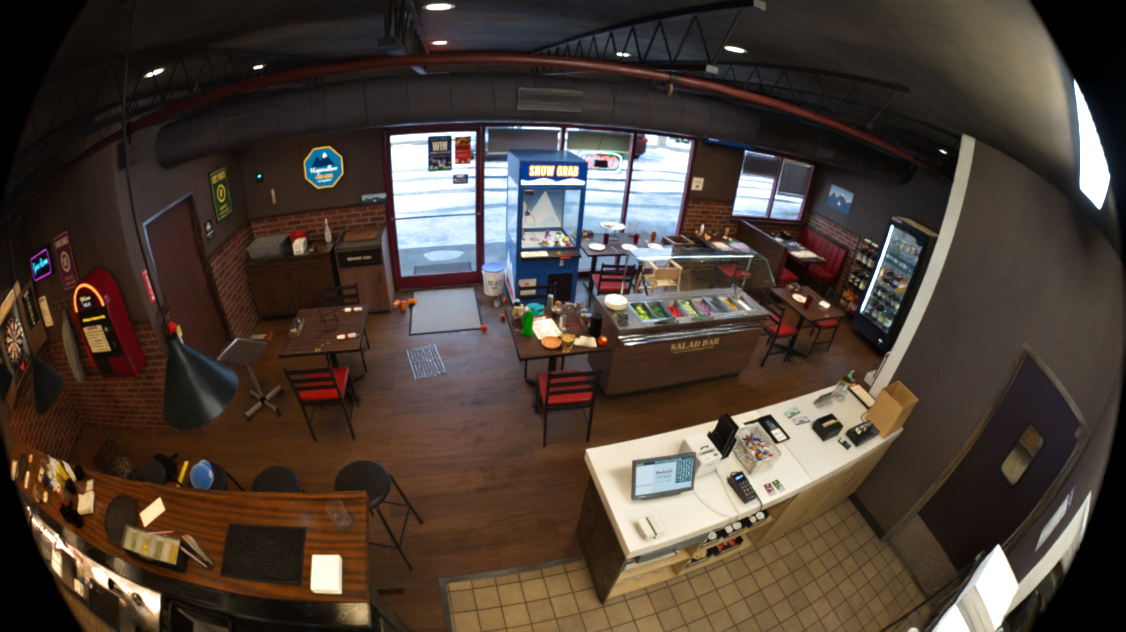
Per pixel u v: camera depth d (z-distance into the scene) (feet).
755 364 14.806
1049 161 1.926
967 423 5.613
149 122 2.990
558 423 11.749
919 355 7.179
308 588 3.846
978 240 5.227
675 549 5.925
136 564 2.746
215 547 3.824
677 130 10.072
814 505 7.791
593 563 7.494
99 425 7.493
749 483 6.359
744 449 6.837
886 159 12.395
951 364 6.215
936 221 13.164
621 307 11.863
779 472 6.743
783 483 6.508
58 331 5.315
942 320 6.472
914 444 7.166
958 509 5.528
